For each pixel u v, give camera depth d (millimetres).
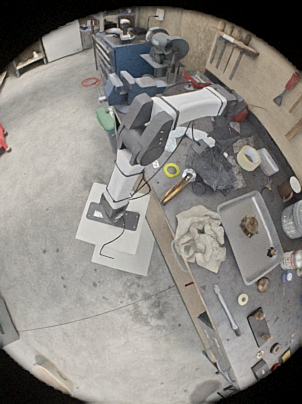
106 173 1563
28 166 1540
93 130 1709
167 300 1277
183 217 565
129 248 648
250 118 764
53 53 2101
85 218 670
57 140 1651
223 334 477
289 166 668
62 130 1696
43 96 1900
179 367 1078
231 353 450
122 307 1236
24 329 1056
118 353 1100
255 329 471
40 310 1148
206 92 334
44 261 1287
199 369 1070
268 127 657
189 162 648
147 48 985
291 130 503
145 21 1027
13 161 1549
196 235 536
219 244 572
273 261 557
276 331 473
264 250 575
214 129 492
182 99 309
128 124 328
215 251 524
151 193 1304
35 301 1167
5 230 1323
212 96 332
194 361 1101
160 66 877
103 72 1419
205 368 1073
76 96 1890
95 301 1233
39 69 2213
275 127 617
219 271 548
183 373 1055
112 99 631
